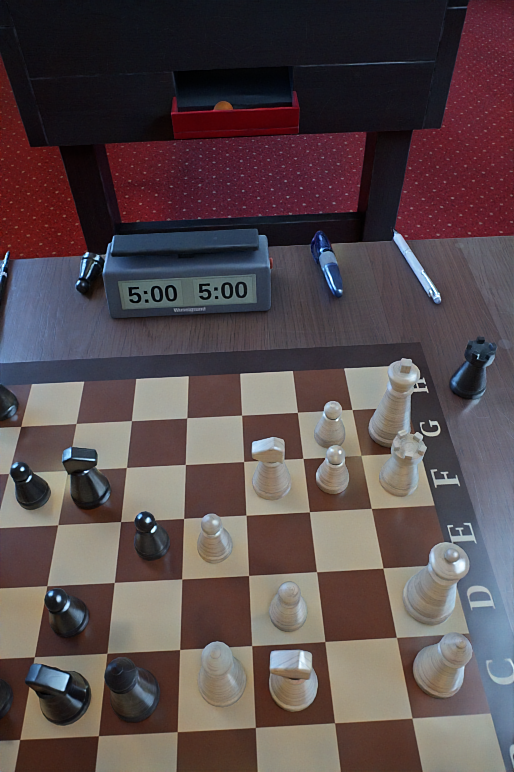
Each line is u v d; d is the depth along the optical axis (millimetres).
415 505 472
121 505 478
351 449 508
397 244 685
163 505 477
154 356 585
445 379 557
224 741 368
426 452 504
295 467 498
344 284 648
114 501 481
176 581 436
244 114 974
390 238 1316
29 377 571
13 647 408
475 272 657
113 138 1061
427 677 373
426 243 693
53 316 626
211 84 1050
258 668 396
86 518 471
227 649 350
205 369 572
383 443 506
